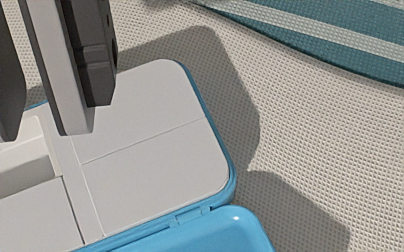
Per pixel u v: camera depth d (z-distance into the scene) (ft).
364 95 0.559
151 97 0.509
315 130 0.545
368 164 0.528
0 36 0.374
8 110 0.377
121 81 0.518
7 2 0.626
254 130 0.548
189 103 0.506
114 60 0.386
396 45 0.589
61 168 0.485
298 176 0.527
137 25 0.604
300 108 0.555
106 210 0.464
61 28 0.318
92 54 0.348
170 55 0.587
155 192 0.470
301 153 0.536
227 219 0.496
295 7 0.614
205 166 0.479
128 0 0.619
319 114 0.552
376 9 0.610
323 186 0.522
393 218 0.505
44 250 0.452
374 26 0.600
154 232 0.480
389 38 0.593
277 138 0.543
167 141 0.490
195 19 0.605
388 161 0.528
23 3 0.305
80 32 0.336
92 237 0.458
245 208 0.482
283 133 0.545
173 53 0.587
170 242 0.488
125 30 0.602
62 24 0.321
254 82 0.569
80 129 0.372
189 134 0.492
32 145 0.539
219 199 0.478
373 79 0.572
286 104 0.558
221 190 0.479
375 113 0.550
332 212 0.511
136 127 0.497
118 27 0.604
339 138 0.540
